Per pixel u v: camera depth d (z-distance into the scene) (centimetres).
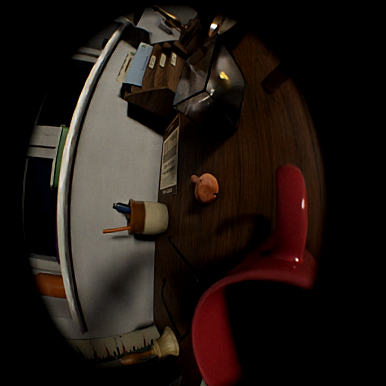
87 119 21.6
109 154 26.9
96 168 24.9
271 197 8.3
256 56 7.3
